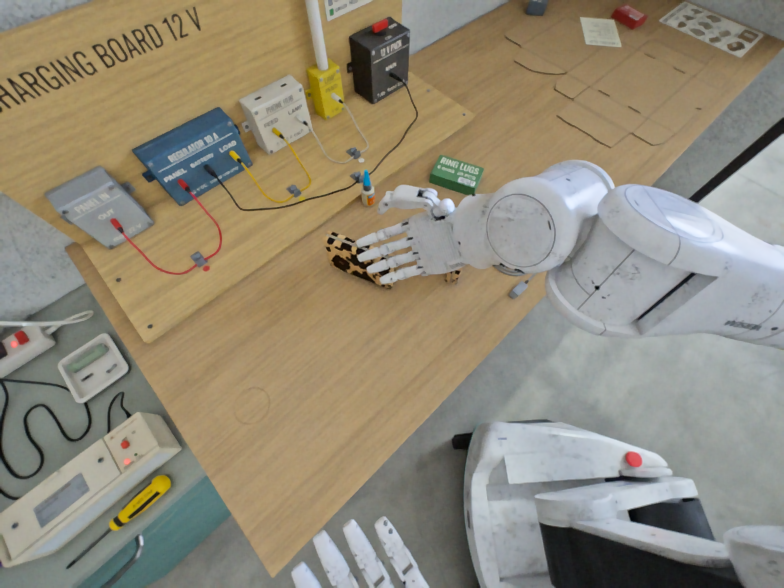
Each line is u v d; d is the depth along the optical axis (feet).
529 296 1.961
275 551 1.423
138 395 2.001
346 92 2.624
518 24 3.205
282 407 1.673
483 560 2.819
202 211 2.138
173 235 2.056
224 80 1.958
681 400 4.453
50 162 1.659
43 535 1.533
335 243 1.751
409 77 2.764
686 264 0.667
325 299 1.931
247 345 1.807
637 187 0.783
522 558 2.888
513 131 2.563
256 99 2.087
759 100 3.566
